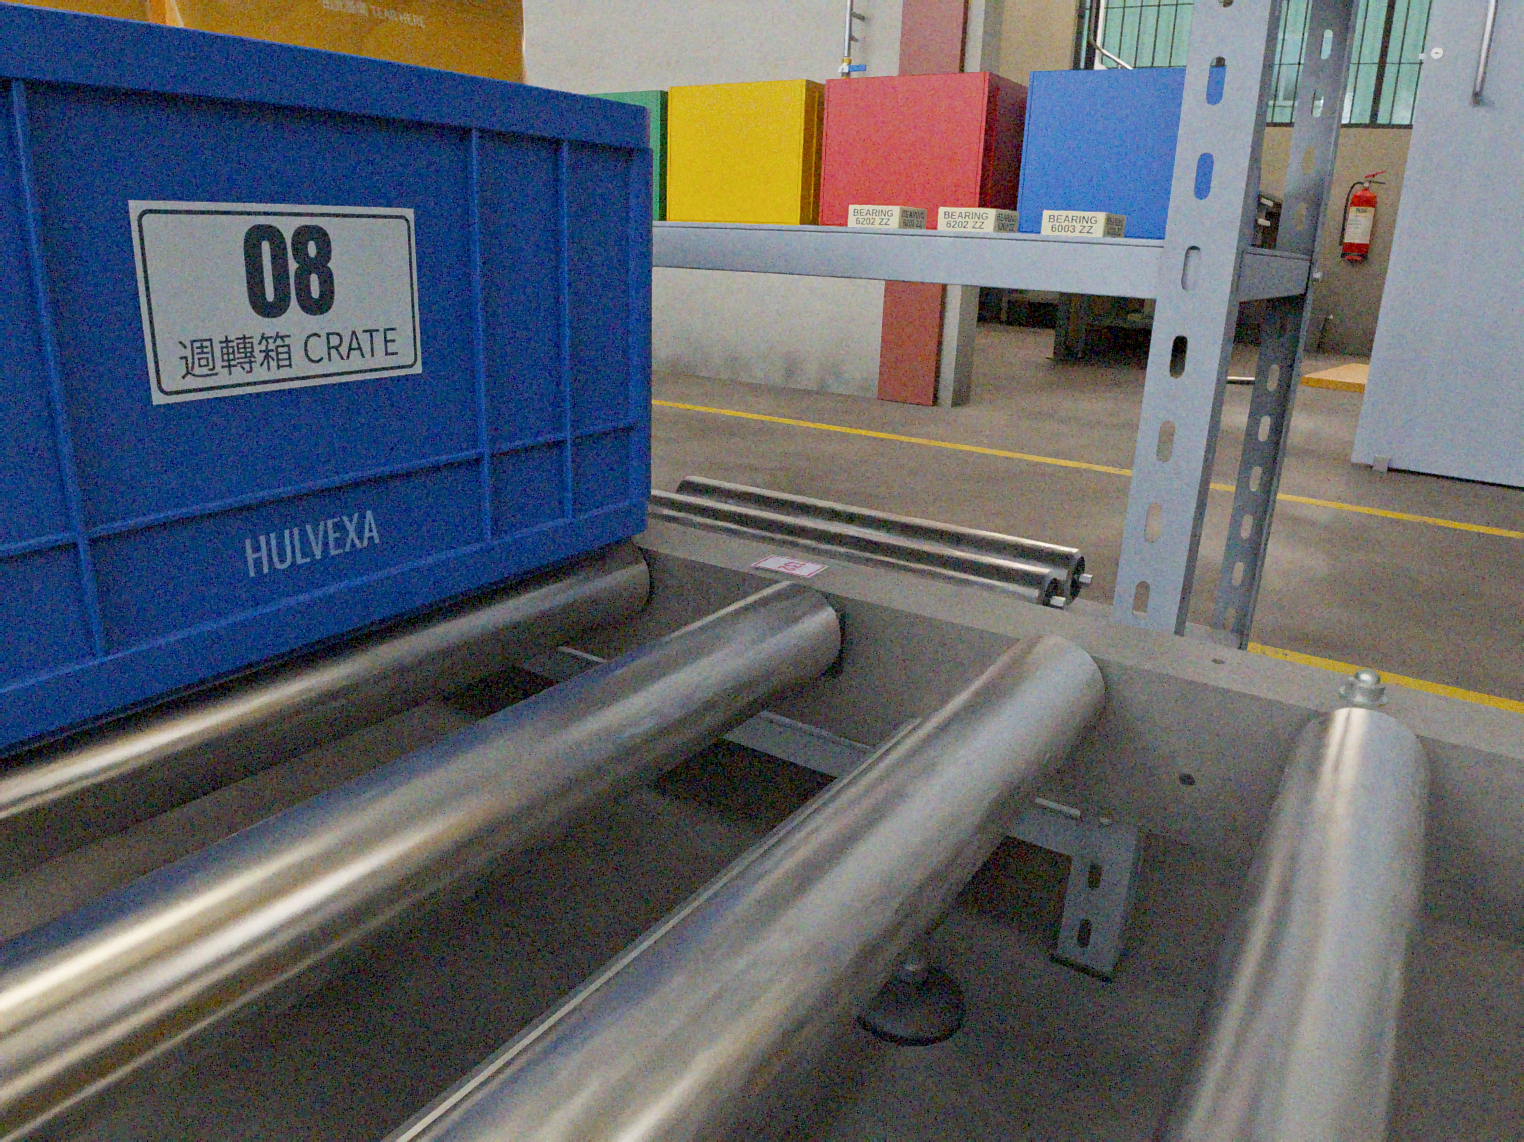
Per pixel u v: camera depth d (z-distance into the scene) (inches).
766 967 11.30
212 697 17.44
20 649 14.15
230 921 11.87
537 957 28.49
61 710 14.55
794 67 127.94
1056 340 190.28
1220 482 92.37
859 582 24.96
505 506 21.76
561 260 21.51
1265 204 208.20
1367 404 100.72
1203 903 31.89
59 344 13.80
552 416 22.40
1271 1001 10.84
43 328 13.43
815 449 99.12
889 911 13.02
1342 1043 10.17
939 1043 25.91
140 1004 10.85
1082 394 145.27
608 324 23.31
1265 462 39.68
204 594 16.42
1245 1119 9.25
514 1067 9.74
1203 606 59.29
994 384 151.50
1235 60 21.22
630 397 24.42
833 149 34.75
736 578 25.57
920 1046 25.79
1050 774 18.13
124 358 14.60
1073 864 28.08
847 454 97.41
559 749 16.35
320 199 16.71
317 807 13.71
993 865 33.64
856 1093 24.25
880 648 23.76
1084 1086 24.61
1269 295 28.71
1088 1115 23.75
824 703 25.03
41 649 14.40
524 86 19.47
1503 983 28.30
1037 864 33.76
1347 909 12.32
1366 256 230.02
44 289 13.29
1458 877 18.07
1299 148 36.33
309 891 12.66
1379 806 14.79
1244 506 40.51
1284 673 20.43
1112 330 208.76
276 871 12.56
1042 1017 26.90
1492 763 17.34
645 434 24.85
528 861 32.88
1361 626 56.98
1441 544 74.89
